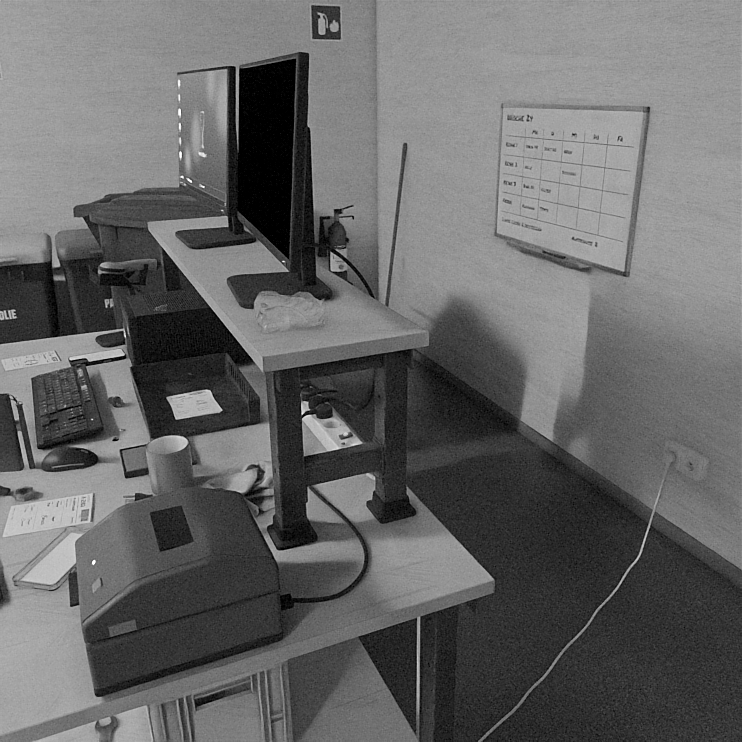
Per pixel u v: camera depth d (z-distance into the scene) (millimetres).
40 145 3723
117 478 1428
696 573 2452
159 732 1291
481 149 3412
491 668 2055
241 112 1477
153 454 1322
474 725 1871
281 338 1132
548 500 2894
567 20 2734
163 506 1027
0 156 3665
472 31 3330
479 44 3294
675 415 2538
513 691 1976
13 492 1381
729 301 2255
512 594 2356
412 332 1156
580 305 2921
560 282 3018
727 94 2148
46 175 3780
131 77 3793
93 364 2023
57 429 1582
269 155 1223
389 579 1128
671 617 2249
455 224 3745
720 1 2122
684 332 2442
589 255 2806
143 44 3766
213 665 961
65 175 3817
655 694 1963
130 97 3822
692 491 2519
